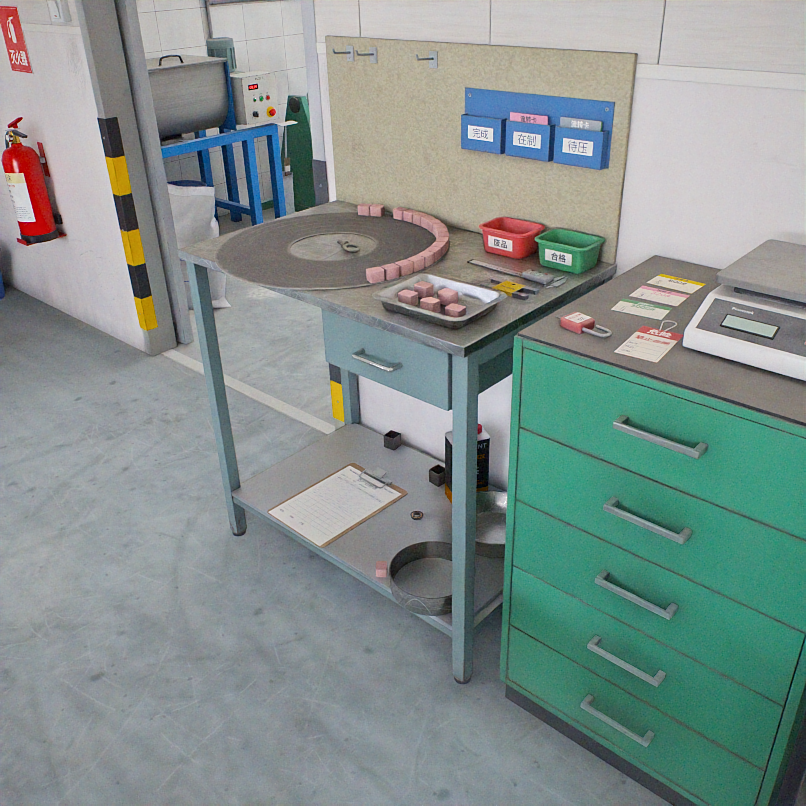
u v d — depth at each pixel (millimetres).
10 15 3110
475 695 1818
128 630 2027
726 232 1562
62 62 2990
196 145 4175
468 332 1461
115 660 1942
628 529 1356
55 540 2349
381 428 2535
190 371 3272
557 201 1775
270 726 1763
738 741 1372
